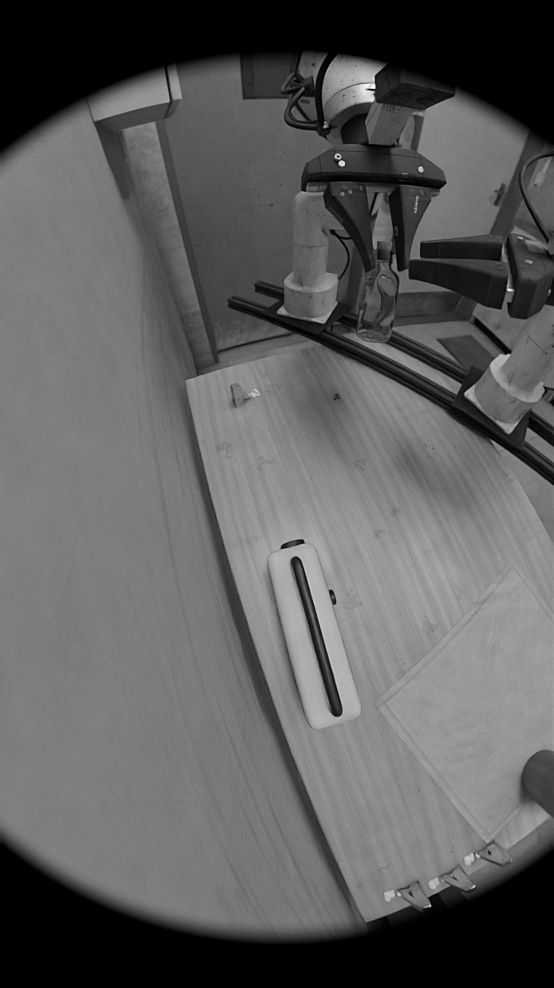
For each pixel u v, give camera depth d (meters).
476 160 0.806
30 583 0.070
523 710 0.296
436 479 0.466
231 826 0.108
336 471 0.477
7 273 0.075
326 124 0.132
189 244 0.962
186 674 0.160
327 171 0.149
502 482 0.461
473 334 1.791
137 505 0.183
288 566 0.307
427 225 1.191
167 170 0.658
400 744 0.299
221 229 1.020
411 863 0.211
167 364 0.493
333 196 0.164
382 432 0.510
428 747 0.292
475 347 1.707
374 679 0.341
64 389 0.119
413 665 0.345
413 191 0.159
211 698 0.181
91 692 0.076
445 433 0.508
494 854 0.182
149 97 0.183
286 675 0.348
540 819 0.205
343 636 0.368
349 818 0.256
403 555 0.413
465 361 1.631
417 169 0.145
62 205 0.123
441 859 0.207
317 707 0.244
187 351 1.175
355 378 0.571
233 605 0.414
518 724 0.287
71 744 0.056
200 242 1.046
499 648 0.342
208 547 0.382
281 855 0.137
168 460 0.310
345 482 0.468
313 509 0.449
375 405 0.538
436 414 0.529
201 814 0.093
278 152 0.755
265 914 0.072
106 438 0.160
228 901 0.062
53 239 0.114
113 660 0.097
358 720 0.318
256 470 0.481
